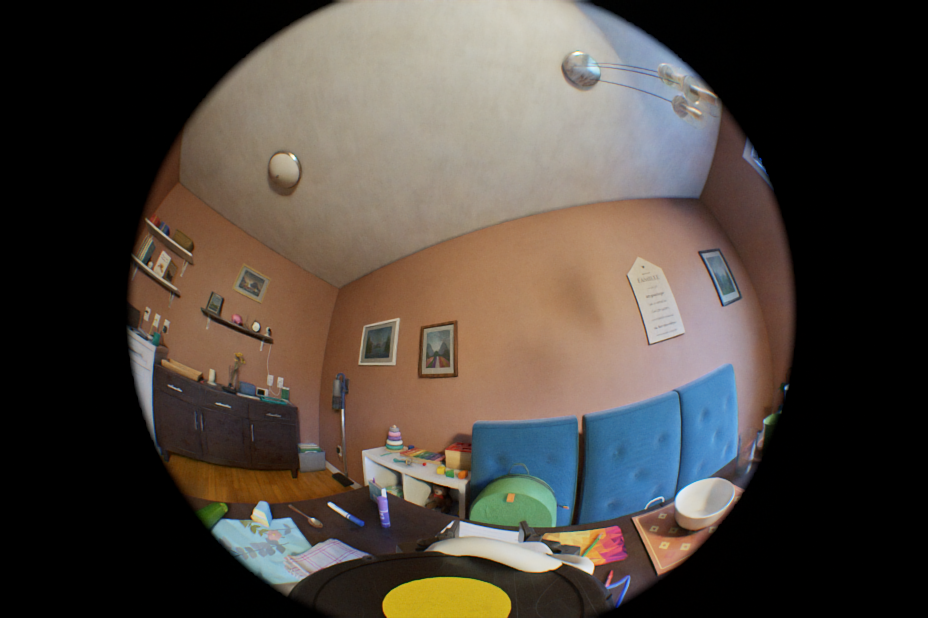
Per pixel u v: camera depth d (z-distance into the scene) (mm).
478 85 483
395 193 1154
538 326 1041
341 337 1890
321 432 1534
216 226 641
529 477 411
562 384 863
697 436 198
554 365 921
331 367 1801
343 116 537
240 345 976
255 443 642
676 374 539
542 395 889
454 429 1013
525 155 884
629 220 953
